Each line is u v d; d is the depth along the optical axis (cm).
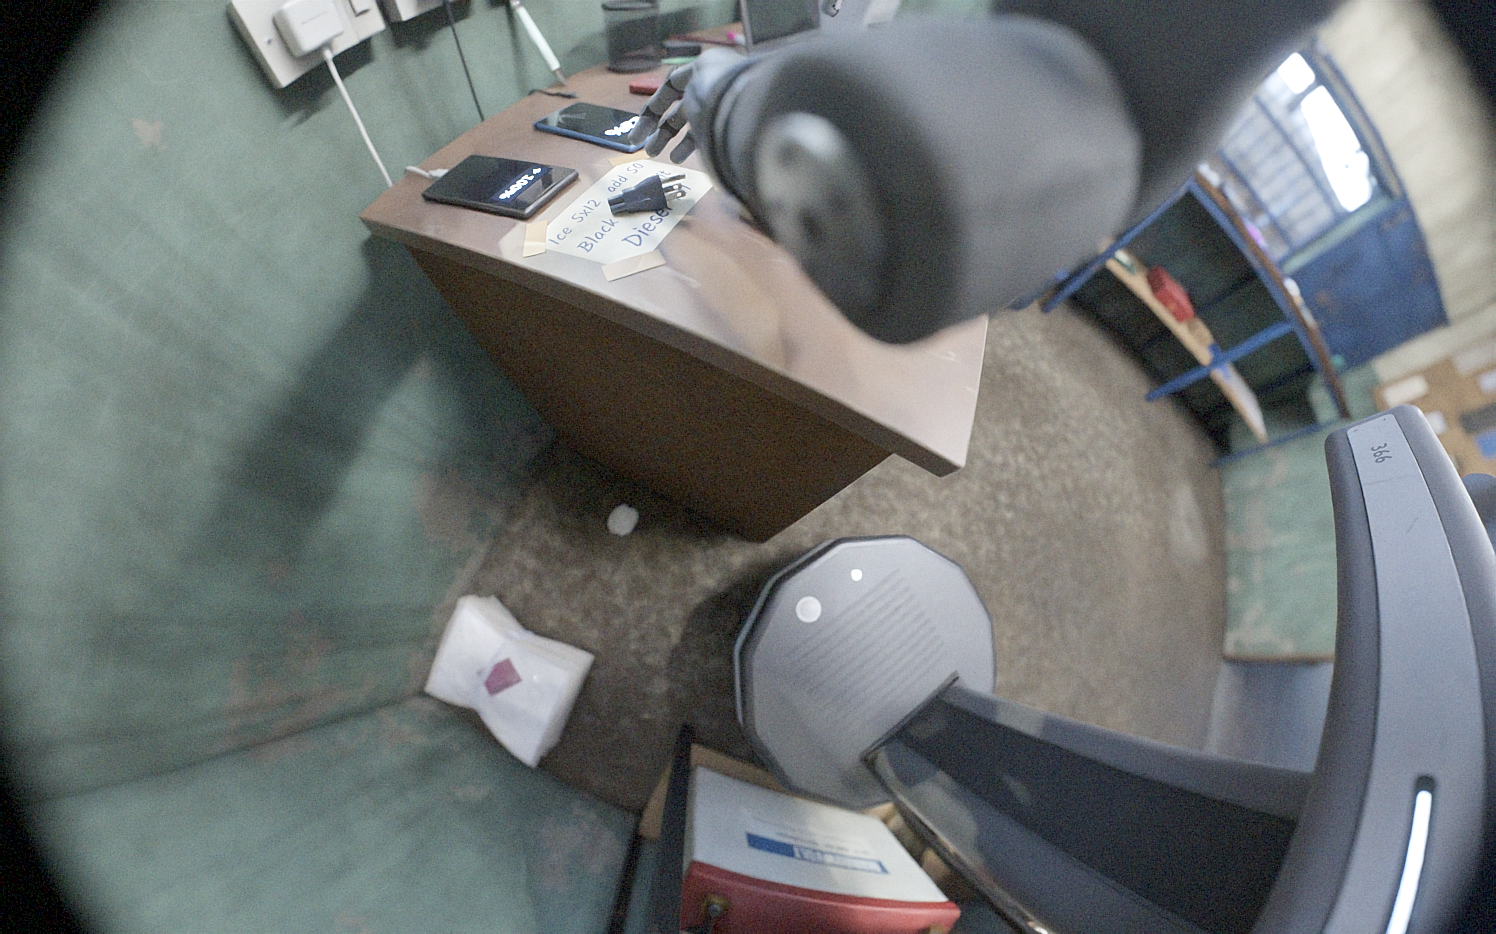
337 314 26.6
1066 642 100.9
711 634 86.6
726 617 88.4
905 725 62.2
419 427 47.6
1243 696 110.5
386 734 46.3
